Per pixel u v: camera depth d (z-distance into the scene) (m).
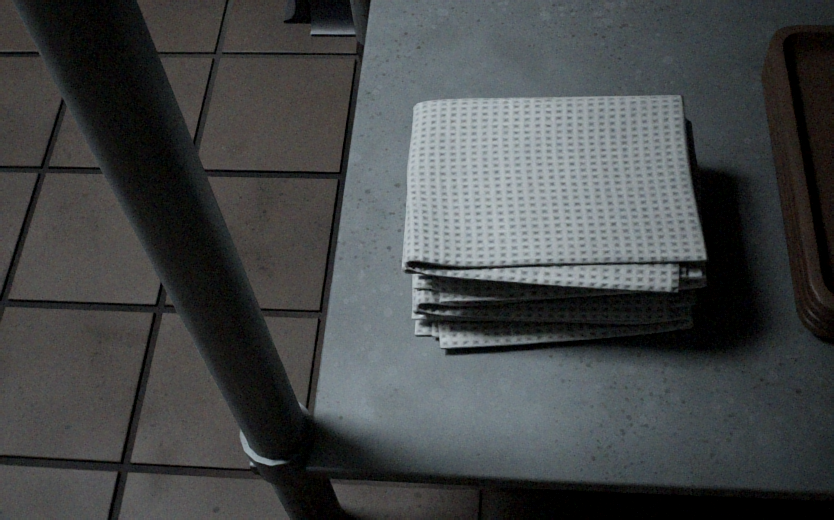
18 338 1.020
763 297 0.766
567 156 0.734
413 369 0.755
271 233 1.062
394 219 0.820
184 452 0.951
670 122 0.741
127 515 0.924
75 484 0.941
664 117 0.743
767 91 0.831
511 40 0.904
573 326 0.752
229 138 1.125
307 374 0.982
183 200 0.477
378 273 0.797
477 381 0.748
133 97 0.416
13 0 0.372
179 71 1.178
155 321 1.024
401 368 0.756
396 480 0.741
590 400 0.735
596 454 0.715
